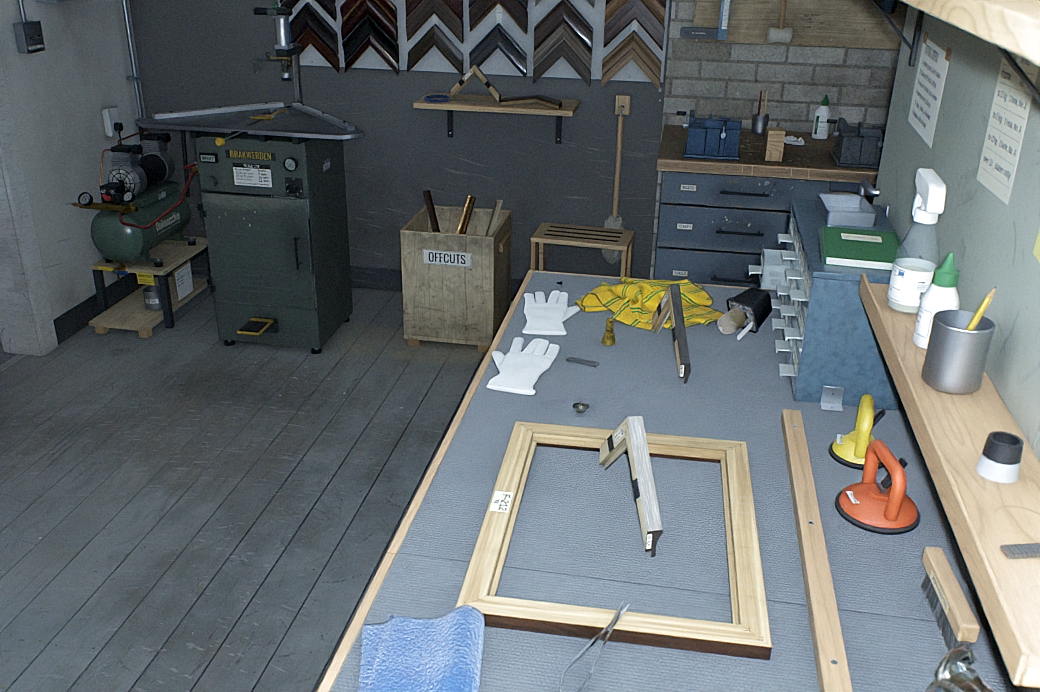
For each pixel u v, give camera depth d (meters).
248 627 2.432
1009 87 1.227
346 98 4.229
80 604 2.499
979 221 1.302
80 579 2.590
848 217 1.801
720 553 1.270
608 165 4.145
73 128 3.923
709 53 3.884
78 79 3.926
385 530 2.820
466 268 3.820
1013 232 1.166
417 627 1.095
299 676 2.280
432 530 1.304
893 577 1.231
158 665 2.304
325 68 4.191
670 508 1.363
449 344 4.027
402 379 3.722
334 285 3.984
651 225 4.220
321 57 4.161
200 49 4.256
